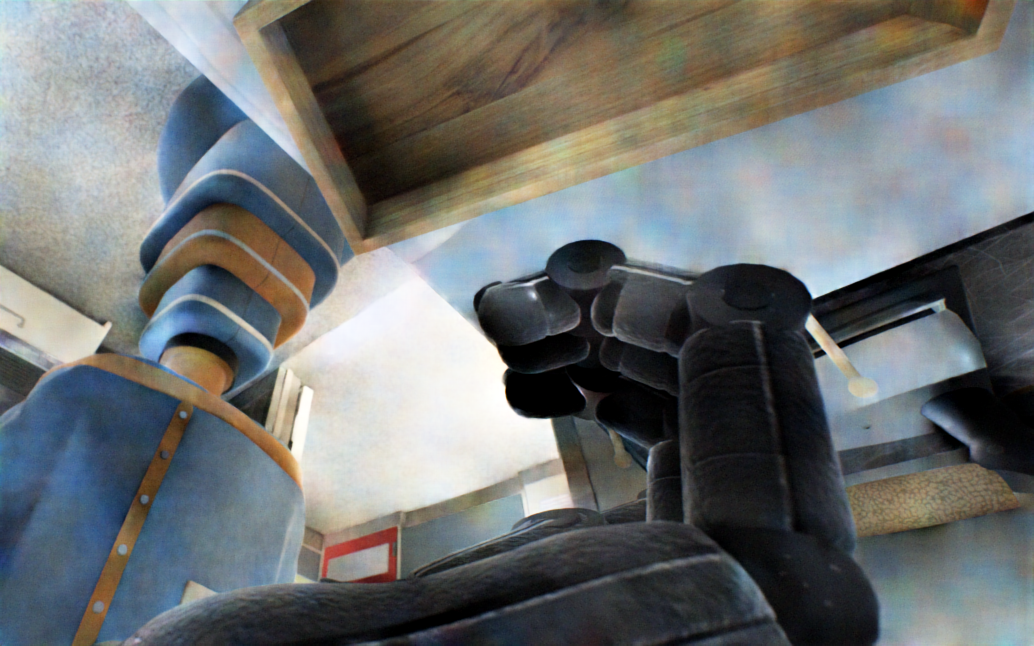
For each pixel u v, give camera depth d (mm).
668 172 320
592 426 828
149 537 497
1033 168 295
